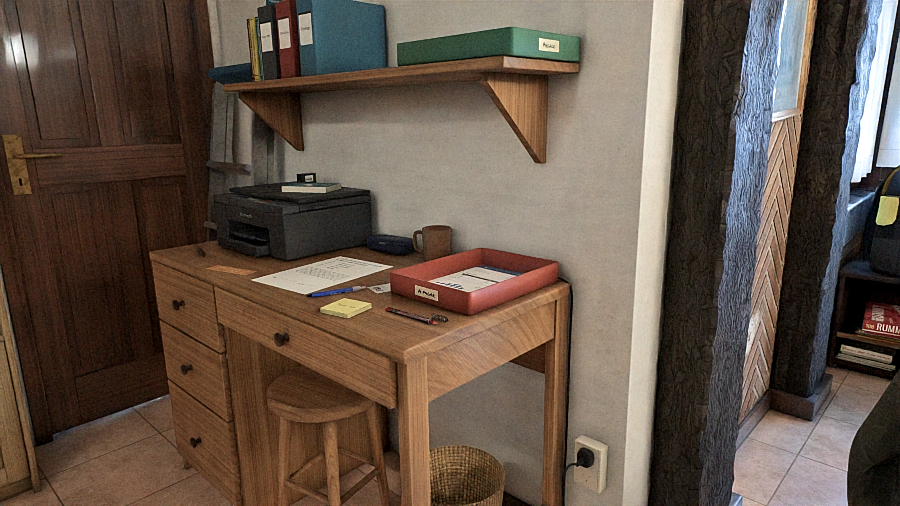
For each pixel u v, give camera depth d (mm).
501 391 1599
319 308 1203
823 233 2040
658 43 1169
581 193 1312
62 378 2135
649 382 1400
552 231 1386
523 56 1101
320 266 1543
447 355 1085
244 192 1803
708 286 1288
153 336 2359
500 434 1631
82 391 2190
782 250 2088
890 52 2817
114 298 2225
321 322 1143
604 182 1268
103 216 2162
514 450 1604
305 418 1383
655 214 1282
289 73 1588
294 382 1535
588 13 1225
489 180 1494
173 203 2331
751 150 1313
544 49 1136
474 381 1666
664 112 1238
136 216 2245
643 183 1215
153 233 2293
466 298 1134
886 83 2847
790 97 1828
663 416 1423
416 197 1698
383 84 1560
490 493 1510
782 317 2175
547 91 1323
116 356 2262
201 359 1605
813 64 1973
